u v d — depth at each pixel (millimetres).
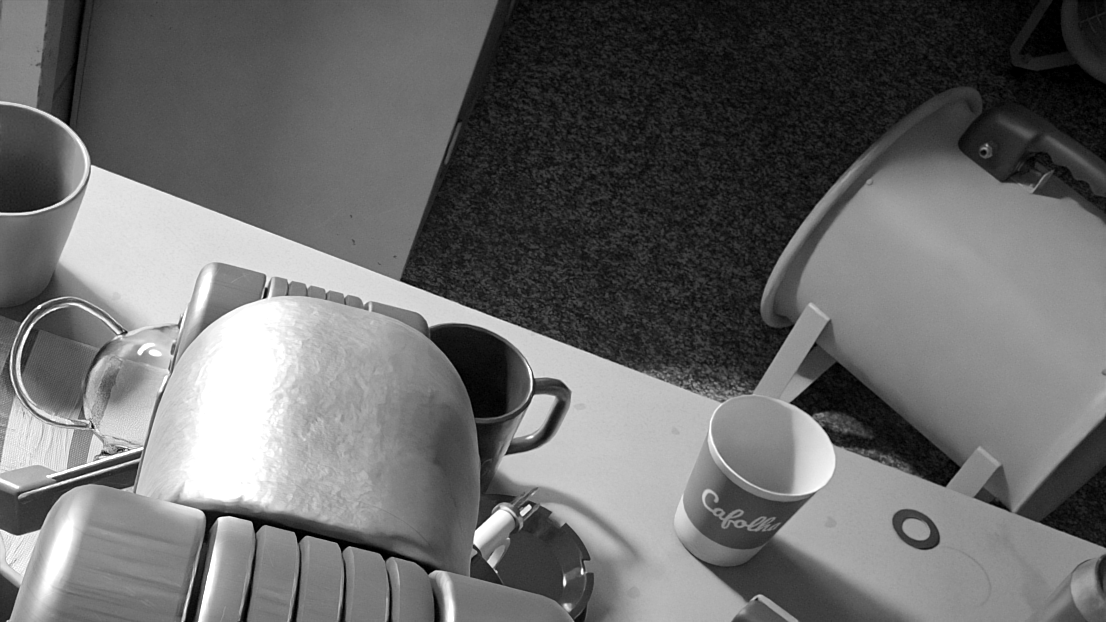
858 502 1214
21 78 2015
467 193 2468
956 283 2014
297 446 291
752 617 1098
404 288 1261
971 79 2819
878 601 1166
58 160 1170
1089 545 1227
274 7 1974
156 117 2143
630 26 2752
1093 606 1048
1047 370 1968
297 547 263
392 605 254
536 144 2553
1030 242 1993
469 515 308
